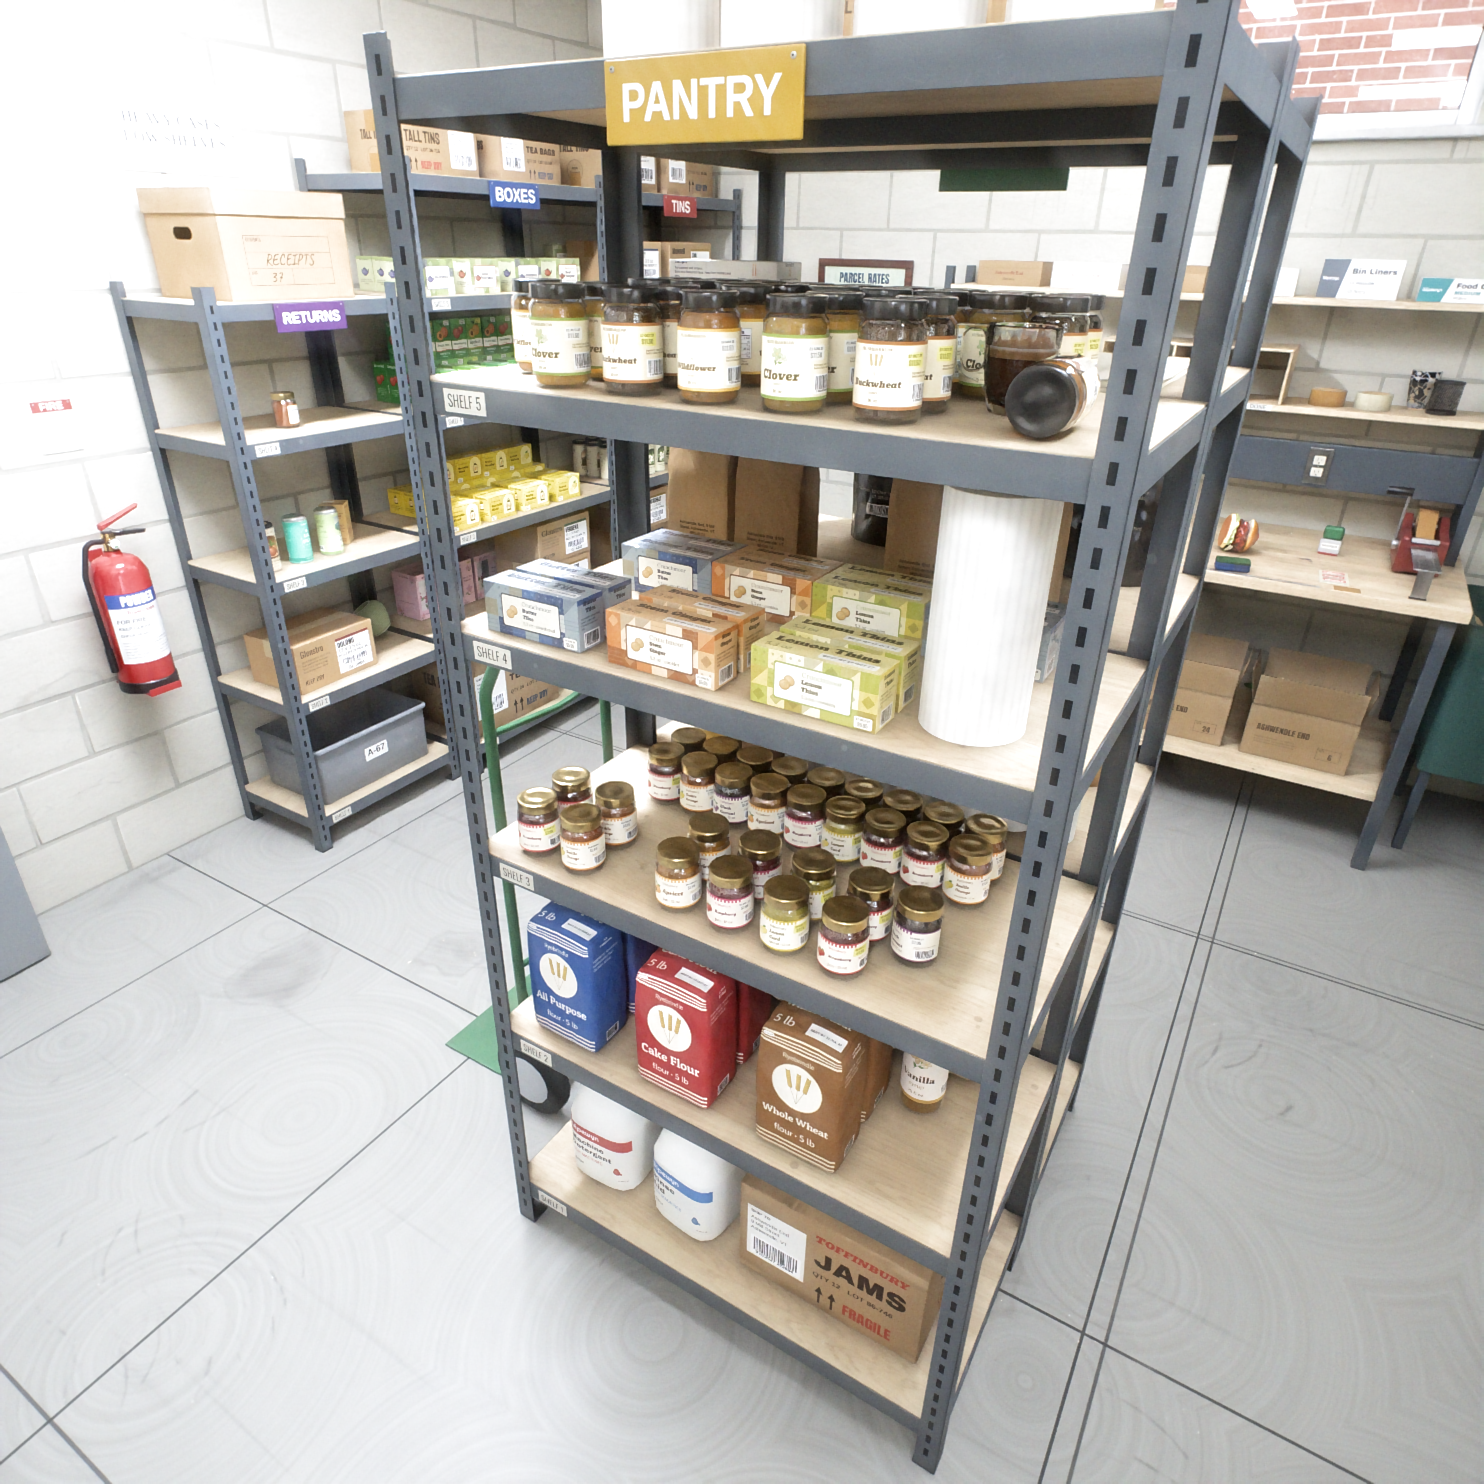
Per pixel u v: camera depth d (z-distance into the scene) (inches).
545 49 140.80
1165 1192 80.71
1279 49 39.92
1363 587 113.12
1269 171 42.25
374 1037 94.63
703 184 156.54
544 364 45.25
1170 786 141.91
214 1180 80.05
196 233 96.20
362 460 131.73
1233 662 134.96
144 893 114.48
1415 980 104.90
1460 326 120.29
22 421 96.80
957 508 39.14
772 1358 68.11
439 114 41.71
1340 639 140.52
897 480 59.16
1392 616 136.05
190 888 115.52
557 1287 72.43
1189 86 27.97
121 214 99.67
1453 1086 91.60
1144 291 30.52
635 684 48.72
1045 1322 70.75
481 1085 89.53
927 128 47.80
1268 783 143.25
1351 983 104.28
